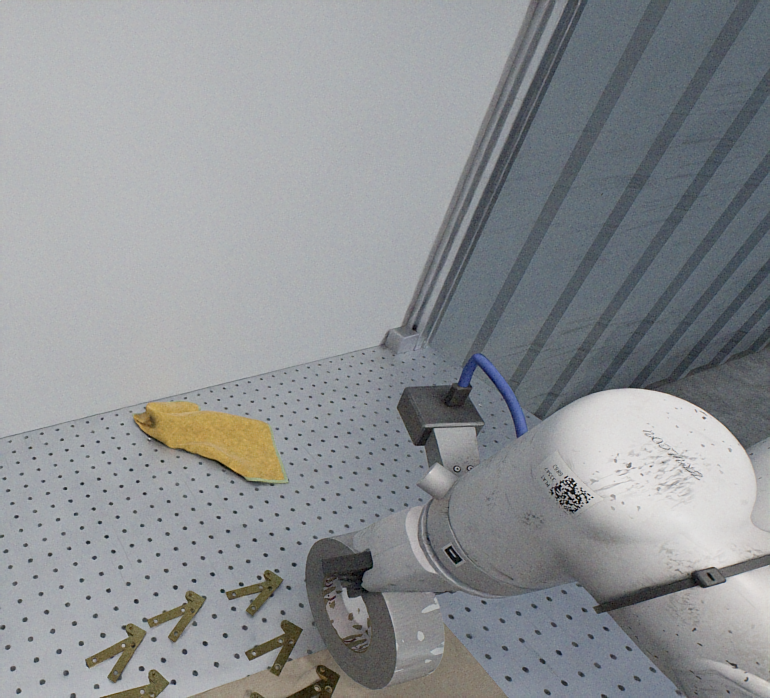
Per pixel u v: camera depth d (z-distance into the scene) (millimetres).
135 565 650
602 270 1607
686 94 1253
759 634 191
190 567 648
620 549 216
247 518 705
